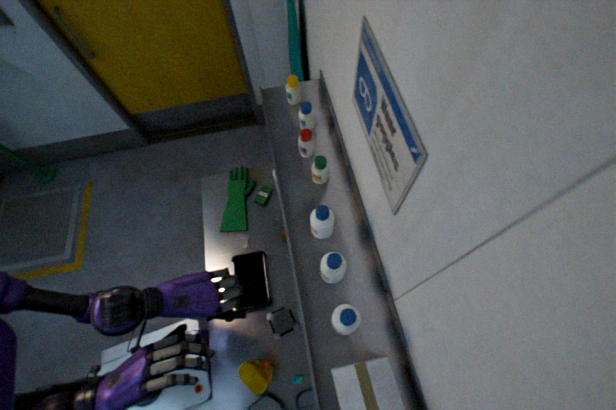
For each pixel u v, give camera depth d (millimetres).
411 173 453
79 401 775
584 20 177
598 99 178
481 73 270
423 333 550
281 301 1215
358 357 694
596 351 211
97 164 2687
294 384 1088
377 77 515
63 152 2628
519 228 261
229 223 1360
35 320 2132
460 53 293
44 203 2529
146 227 2390
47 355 2028
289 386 1087
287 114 1018
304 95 1049
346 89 757
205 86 2367
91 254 2321
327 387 672
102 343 2038
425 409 611
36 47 1820
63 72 1990
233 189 1426
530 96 224
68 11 1737
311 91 1055
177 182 2552
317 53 1059
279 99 1049
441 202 388
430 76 355
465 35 281
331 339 713
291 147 958
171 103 2453
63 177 2649
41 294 1006
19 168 2704
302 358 1123
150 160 2669
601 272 196
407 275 575
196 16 1890
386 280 725
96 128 2461
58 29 1811
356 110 686
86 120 2371
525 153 239
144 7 1791
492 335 333
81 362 1996
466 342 395
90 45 1929
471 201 323
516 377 306
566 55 191
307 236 827
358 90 640
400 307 662
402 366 680
